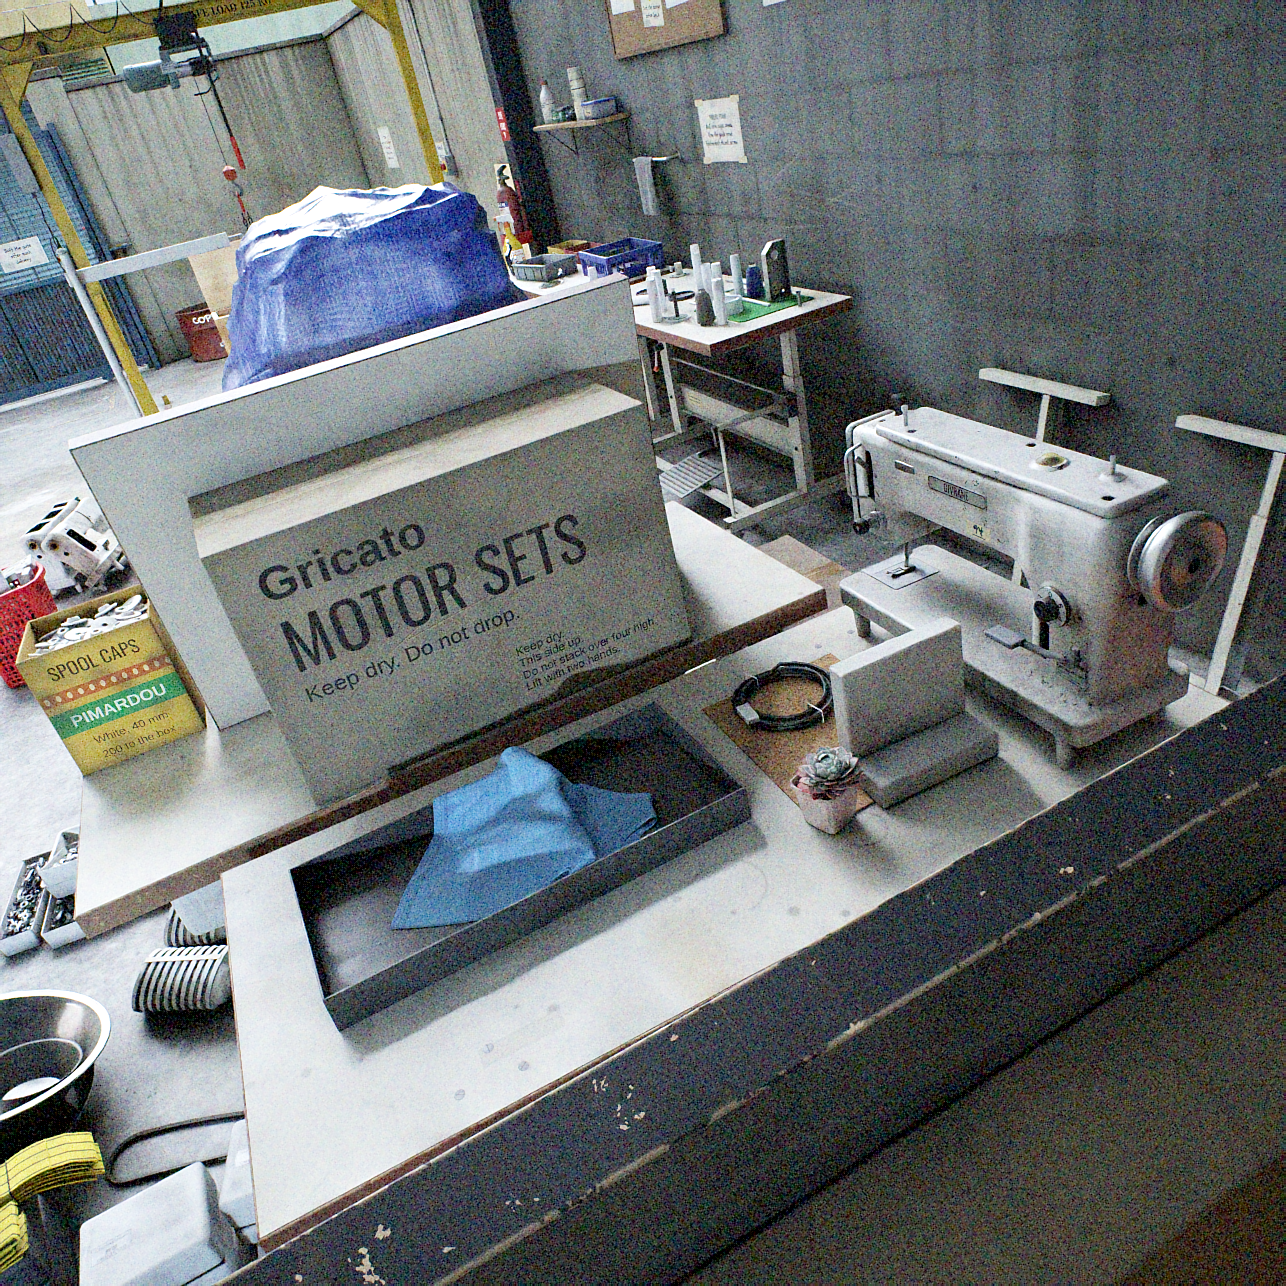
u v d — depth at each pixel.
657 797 1.268
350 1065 1.007
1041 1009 0.466
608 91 4.356
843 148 3.076
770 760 1.286
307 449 1.484
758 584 1.706
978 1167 0.444
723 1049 0.369
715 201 3.888
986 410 2.938
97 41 5.204
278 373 1.812
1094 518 1.017
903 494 1.314
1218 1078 0.457
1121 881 0.420
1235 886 0.508
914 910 0.404
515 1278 0.347
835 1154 0.439
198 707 1.660
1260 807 0.455
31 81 8.233
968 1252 0.415
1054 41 2.269
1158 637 1.105
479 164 6.354
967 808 1.144
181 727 1.640
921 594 1.406
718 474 3.860
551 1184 0.339
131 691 1.585
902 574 1.465
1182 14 1.985
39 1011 2.104
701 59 3.601
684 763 1.317
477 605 1.394
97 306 5.592
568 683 1.511
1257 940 0.514
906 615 1.366
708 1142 0.362
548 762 1.330
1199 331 2.214
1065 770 1.165
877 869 1.092
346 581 1.299
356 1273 0.325
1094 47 2.185
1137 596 1.046
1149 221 2.223
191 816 1.448
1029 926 0.395
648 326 3.487
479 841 1.213
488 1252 0.326
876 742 1.200
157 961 2.161
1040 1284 0.400
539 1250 0.343
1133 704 1.116
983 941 0.391
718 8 3.357
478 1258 0.325
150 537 1.441
